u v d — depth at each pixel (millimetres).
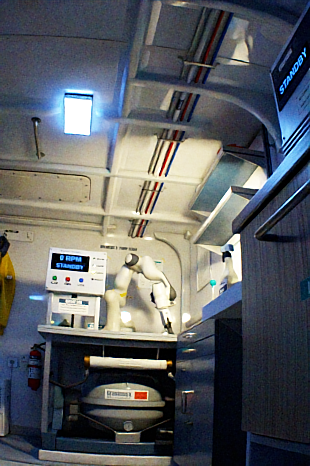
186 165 2648
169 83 1853
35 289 3475
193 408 1888
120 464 2172
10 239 3590
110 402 2458
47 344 2409
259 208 739
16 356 3224
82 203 3230
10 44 1641
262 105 1898
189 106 2080
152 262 2963
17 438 2783
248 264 770
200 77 1859
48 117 2188
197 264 3394
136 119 2134
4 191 3011
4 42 1625
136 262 2991
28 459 2060
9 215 3482
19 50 1683
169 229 3685
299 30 833
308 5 784
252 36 1580
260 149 2189
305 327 526
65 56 1740
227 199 2068
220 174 2314
